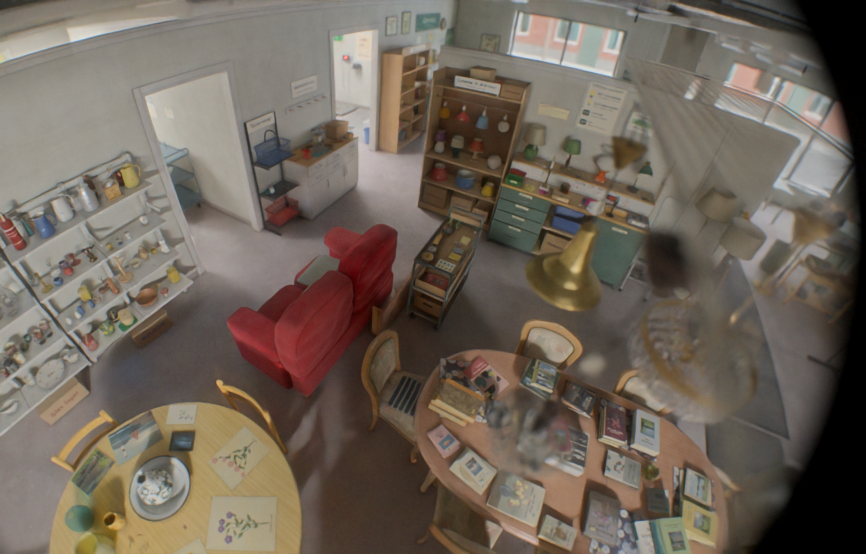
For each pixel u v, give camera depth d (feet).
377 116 20.265
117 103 8.156
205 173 15.242
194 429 6.256
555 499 5.186
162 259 10.160
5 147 6.192
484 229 15.412
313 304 7.791
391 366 7.654
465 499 5.313
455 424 6.381
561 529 4.706
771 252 12.777
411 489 7.475
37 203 7.013
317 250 14.191
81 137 7.671
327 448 8.236
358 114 27.088
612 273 12.152
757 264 13.599
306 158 14.426
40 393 7.660
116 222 9.350
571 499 5.155
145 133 9.183
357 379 9.786
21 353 6.962
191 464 5.725
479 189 15.132
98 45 7.111
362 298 9.710
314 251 14.141
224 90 11.256
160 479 5.080
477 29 24.724
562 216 13.257
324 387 9.569
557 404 2.361
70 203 7.736
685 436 5.761
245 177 13.378
